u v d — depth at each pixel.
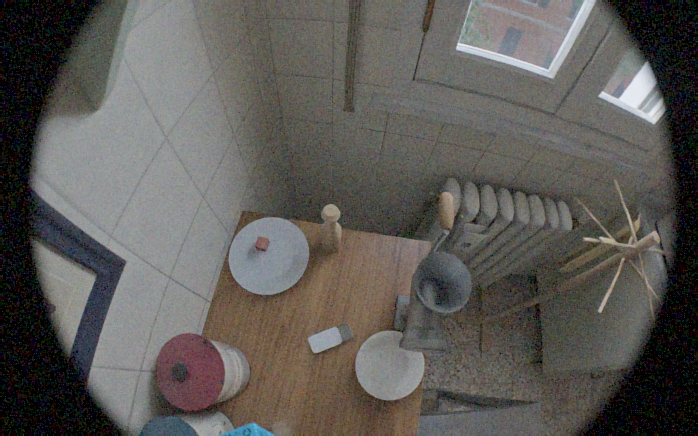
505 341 1.303
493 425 0.480
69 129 0.178
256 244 0.572
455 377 1.208
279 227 0.613
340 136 0.807
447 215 0.411
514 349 1.279
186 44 0.321
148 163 0.305
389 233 1.290
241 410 0.421
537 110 0.604
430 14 0.467
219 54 0.411
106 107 0.218
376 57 0.585
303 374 0.469
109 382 0.236
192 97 0.370
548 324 1.196
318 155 0.904
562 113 0.580
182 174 0.385
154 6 0.238
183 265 0.417
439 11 0.470
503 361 1.246
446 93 0.632
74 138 0.186
